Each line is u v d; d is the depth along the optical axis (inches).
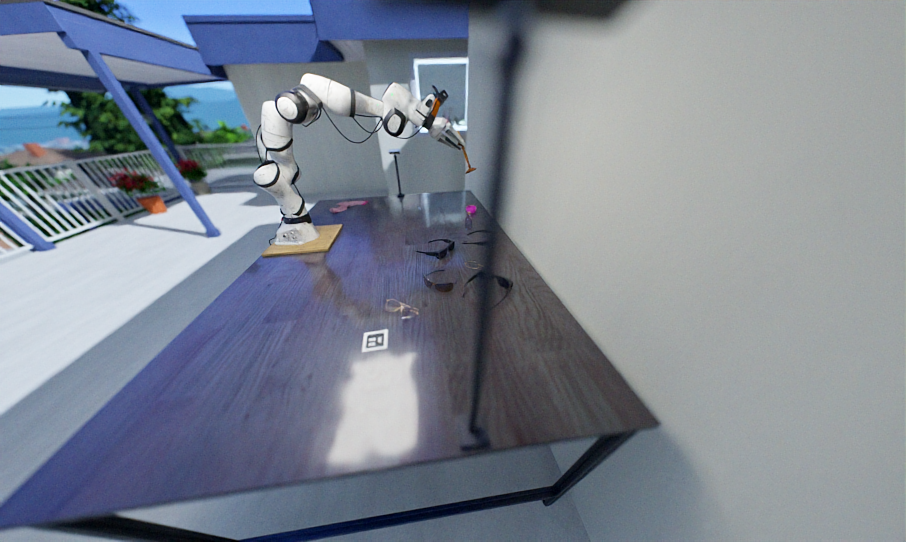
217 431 20.08
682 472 21.87
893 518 11.73
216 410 21.55
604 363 24.11
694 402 20.22
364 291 35.46
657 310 22.61
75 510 16.24
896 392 11.32
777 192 14.36
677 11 18.48
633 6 5.72
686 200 19.23
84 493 16.98
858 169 11.68
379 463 17.83
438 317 30.39
